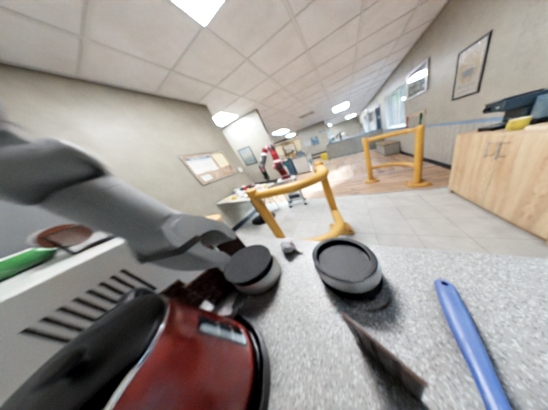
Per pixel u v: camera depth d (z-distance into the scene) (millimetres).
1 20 740
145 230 152
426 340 181
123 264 287
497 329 173
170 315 146
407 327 197
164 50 1166
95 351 117
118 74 1253
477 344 155
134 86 1442
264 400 166
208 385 136
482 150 1086
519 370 145
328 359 191
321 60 2012
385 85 4119
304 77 2353
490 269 233
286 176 2298
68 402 92
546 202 780
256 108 3066
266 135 3348
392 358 119
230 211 2309
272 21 1205
